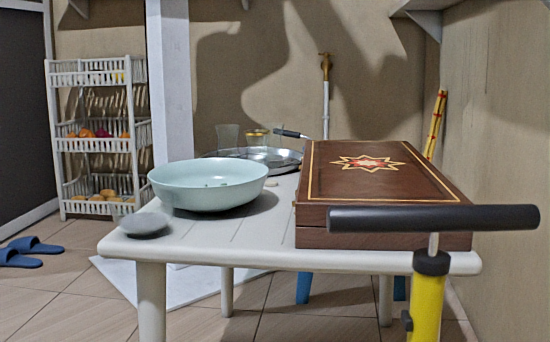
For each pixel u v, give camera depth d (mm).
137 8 2040
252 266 574
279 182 892
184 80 1415
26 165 1927
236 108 2084
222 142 2131
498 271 995
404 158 803
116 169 2245
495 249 1023
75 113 2208
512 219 421
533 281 803
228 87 2066
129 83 1818
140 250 593
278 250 574
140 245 595
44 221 2019
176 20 1358
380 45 1925
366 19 1908
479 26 1156
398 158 804
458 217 423
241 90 2061
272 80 2030
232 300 1244
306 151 873
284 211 721
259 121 2082
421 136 1989
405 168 729
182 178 814
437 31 1591
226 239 610
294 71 2006
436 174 688
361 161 783
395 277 1308
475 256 539
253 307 1305
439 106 1530
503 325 938
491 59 1069
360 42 1935
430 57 1797
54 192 2149
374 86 1970
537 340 763
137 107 2152
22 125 1890
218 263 580
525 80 865
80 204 2042
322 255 561
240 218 691
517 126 910
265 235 623
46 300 1324
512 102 937
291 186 863
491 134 1075
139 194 1937
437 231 431
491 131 1075
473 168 1220
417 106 1962
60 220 2035
